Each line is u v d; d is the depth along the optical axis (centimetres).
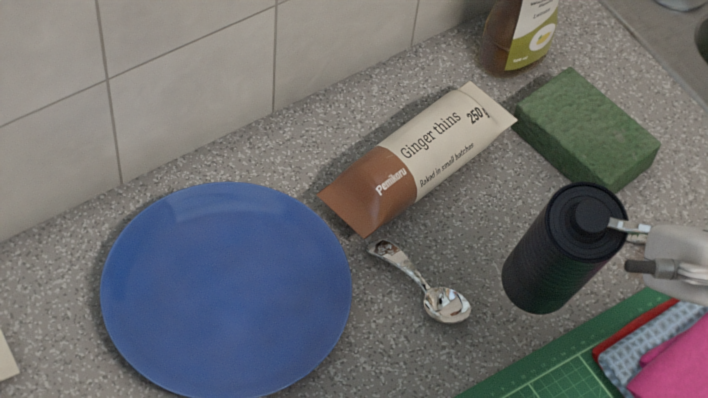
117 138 104.8
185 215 107.5
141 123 105.2
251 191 108.4
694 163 115.6
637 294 107.4
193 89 105.8
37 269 105.0
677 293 69.1
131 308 102.5
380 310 105.2
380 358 102.8
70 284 104.5
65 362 100.7
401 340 103.8
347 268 104.8
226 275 105.3
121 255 104.4
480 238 109.7
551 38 117.9
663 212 112.4
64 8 89.8
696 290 67.7
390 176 105.5
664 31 123.6
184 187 110.4
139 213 106.2
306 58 112.0
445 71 119.3
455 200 111.6
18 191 102.5
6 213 103.8
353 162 107.8
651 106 118.8
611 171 110.1
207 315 103.1
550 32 116.4
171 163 111.6
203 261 105.8
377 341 103.6
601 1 125.2
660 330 103.3
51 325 102.4
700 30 126.3
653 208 112.6
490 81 119.1
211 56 103.8
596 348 103.1
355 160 113.2
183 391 98.0
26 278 104.5
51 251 106.1
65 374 100.2
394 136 108.3
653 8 125.1
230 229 107.5
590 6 125.0
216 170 111.6
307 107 116.0
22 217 105.4
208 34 101.5
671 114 118.4
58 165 103.0
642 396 98.5
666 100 119.3
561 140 111.5
